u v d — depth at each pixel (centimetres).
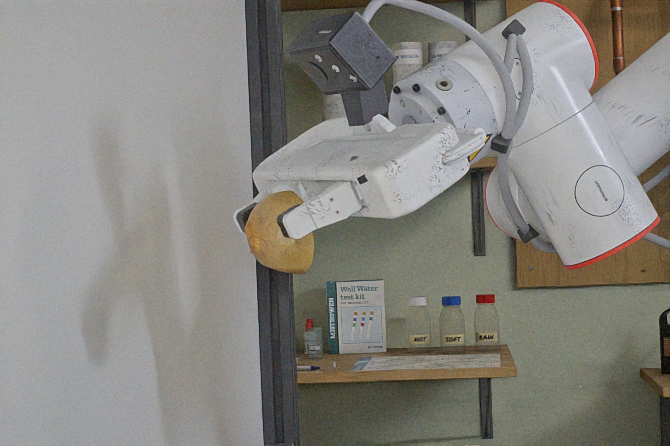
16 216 79.4
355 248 286.2
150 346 110.2
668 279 278.8
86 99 94.8
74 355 89.5
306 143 100.3
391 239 285.6
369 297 278.1
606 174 96.8
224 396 140.8
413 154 84.2
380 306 278.0
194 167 130.4
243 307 154.2
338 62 89.8
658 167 278.7
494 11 283.0
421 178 84.5
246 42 163.8
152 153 113.6
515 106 94.1
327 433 287.3
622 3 271.1
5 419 76.2
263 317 163.9
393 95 97.6
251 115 163.8
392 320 285.8
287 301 163.6
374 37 90.2
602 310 281.9
